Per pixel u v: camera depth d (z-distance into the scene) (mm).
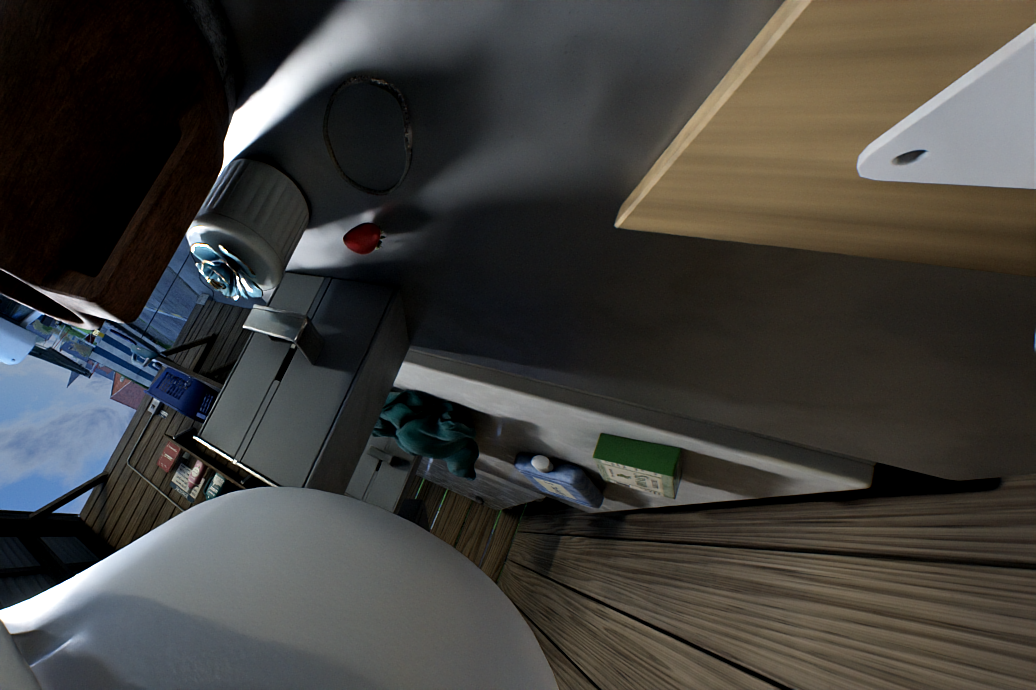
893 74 82
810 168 104
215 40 159
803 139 99
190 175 134
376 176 208
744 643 340
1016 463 168
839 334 157
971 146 82
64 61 124
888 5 74
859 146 95
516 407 413
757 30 94
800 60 87
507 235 201
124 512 2823
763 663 315
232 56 173
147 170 154
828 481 255
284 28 155
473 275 245
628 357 243
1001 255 99
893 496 266
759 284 155
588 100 127
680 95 114
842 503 301
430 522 1749
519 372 336
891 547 255
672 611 454
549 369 306
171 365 2437
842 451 221
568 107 132
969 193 92
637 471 338
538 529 1229
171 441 2598
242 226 228
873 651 243
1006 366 134
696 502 408
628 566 596
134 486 2878
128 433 3169
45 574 2532
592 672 576
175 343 3326
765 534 365
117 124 138
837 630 269
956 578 216
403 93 157
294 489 60
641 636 495
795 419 217
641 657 478
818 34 82
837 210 109
